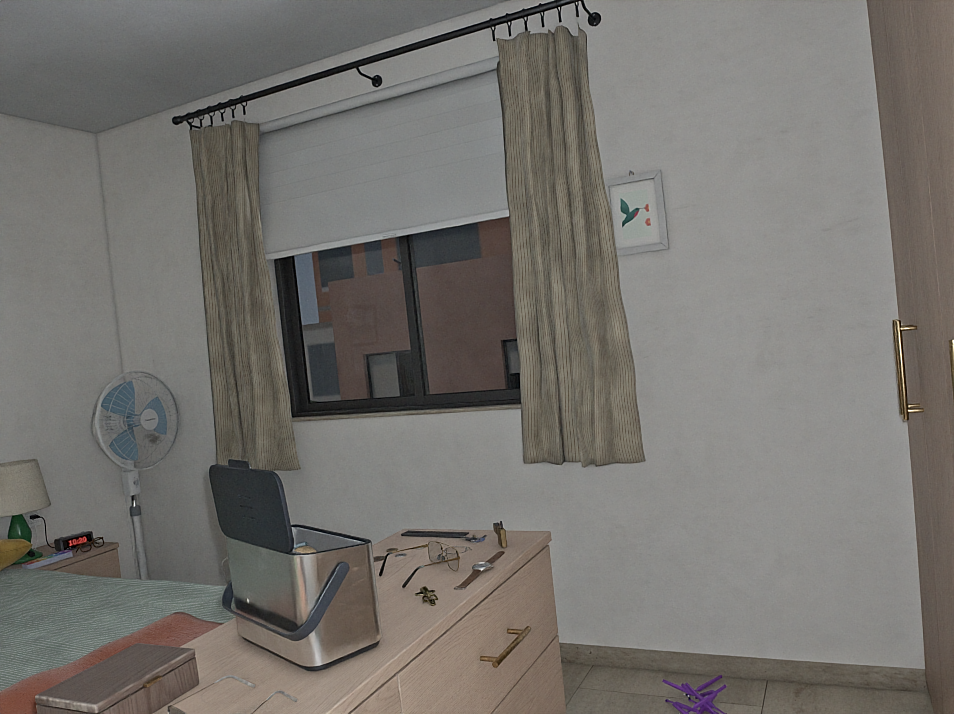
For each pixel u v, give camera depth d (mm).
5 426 3107
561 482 2715
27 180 3280
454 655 1308
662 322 2518
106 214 3626
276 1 2476
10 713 1376
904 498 2243
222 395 3191
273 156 3146
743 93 2355
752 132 2352
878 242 2224
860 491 2294
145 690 1015
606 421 2431
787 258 2336
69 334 3411
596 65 2549
